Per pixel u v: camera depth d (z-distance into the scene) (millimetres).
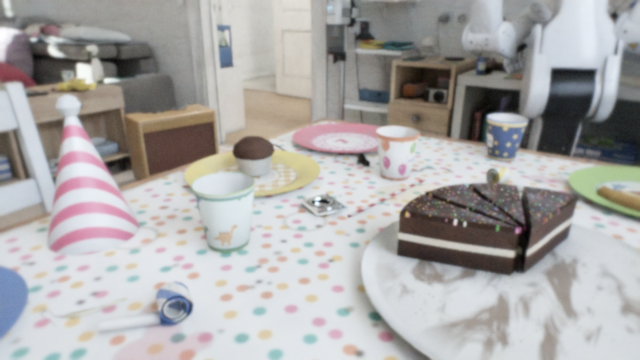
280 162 820
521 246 450
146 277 472
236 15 6279
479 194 524
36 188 930
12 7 4601
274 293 446
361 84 2569
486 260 458
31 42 3395
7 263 497
